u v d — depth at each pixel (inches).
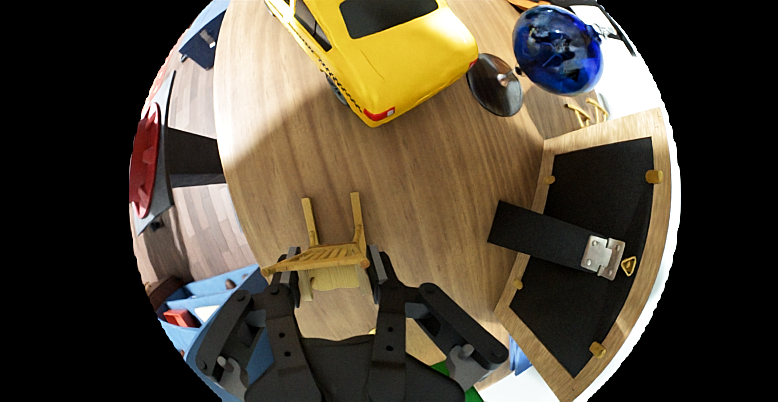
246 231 5.63
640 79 4.33
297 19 3.27
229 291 18.85
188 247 26.75
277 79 5.37
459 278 7.59
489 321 8.35
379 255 4.90
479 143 7.22
